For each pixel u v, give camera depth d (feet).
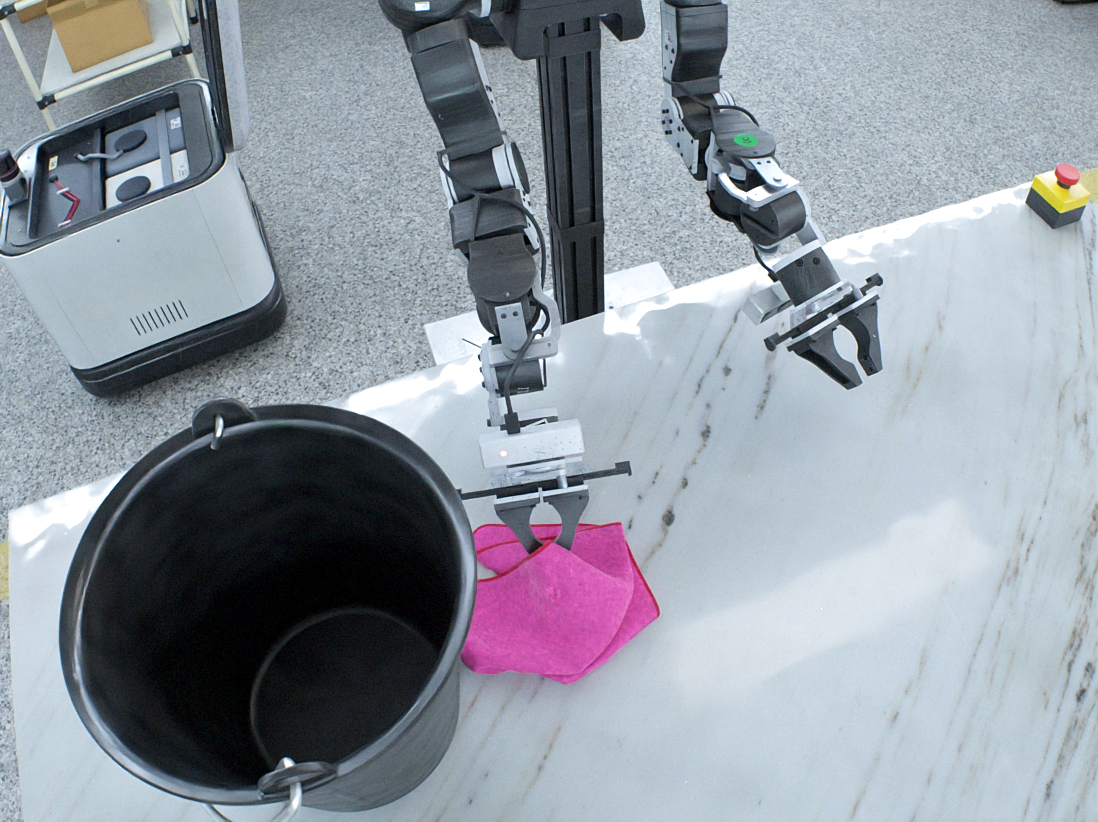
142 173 6.067
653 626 2.591
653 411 3.109
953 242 3.589
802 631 2.537
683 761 2.317
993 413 2.991
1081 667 2.338
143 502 2.021
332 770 1.513
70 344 6.101
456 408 3.179
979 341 3.216
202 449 2.082
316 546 2.448
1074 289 3.371
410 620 2.615
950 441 2.930
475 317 4.861
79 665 1.707
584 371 3.249
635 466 2.966
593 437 3.055
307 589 2.569
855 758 2.268
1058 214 3.547
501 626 2.612
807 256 2.680
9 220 5.665
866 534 2.728
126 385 6.595
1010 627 2.462
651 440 3.030
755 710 2.394
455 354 4.695
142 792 2.313
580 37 2.924
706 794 2.250
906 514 2.761
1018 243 3.570
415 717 1.590
